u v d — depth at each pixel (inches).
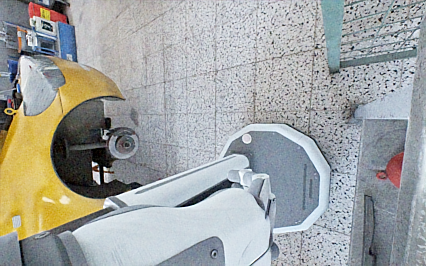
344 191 30.48
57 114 33.80
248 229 2.93
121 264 2.00
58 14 120.72
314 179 25.01
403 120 17.07
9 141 30.68
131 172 82.31
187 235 2.49
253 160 30.93
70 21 122.80
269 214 4.11
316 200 25.08
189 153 55.27
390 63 25.64
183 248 2.36
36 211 32.68
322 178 24.39
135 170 79.57
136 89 72.84
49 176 33.29
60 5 132.70
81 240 2.08
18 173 30.82
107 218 2.47
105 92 42.08
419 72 3.48
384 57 23.74
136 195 15.07
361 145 19.24
